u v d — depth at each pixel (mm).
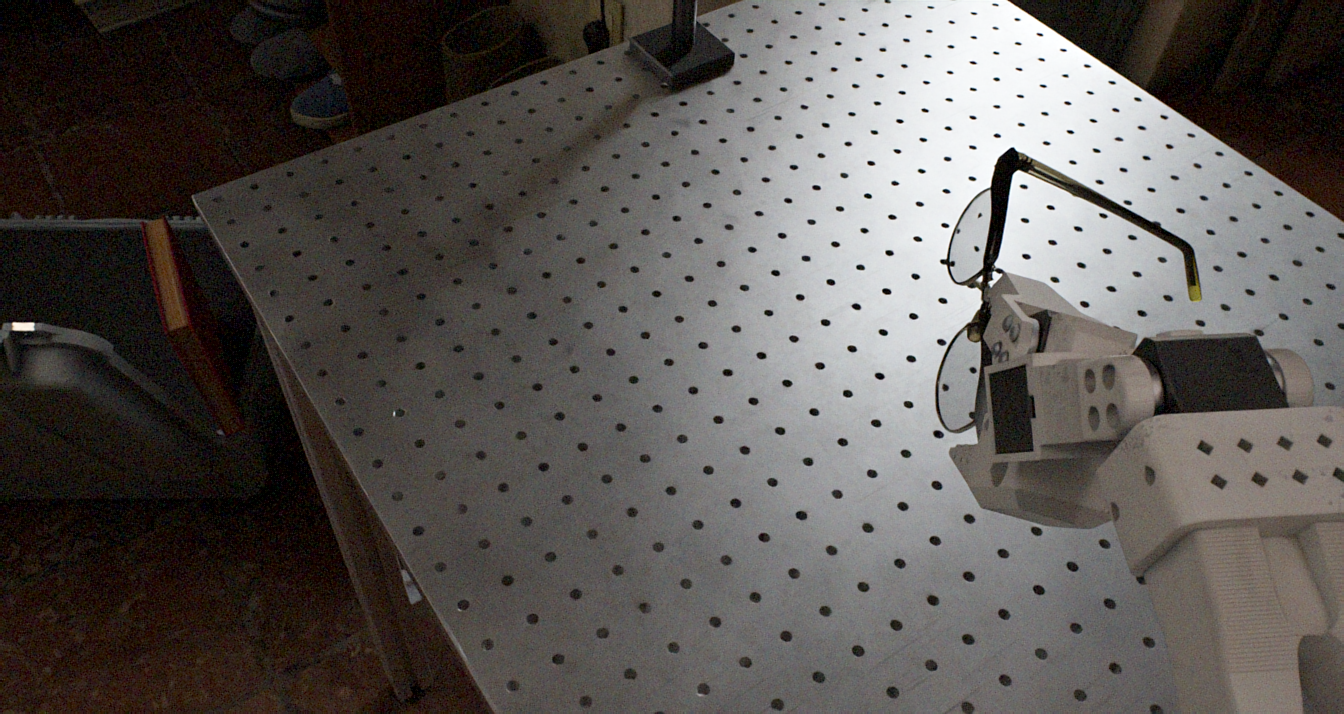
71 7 2208
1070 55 864
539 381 634
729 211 733
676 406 625
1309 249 728
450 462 595
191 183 1881
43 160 1910
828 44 863
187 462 1224
